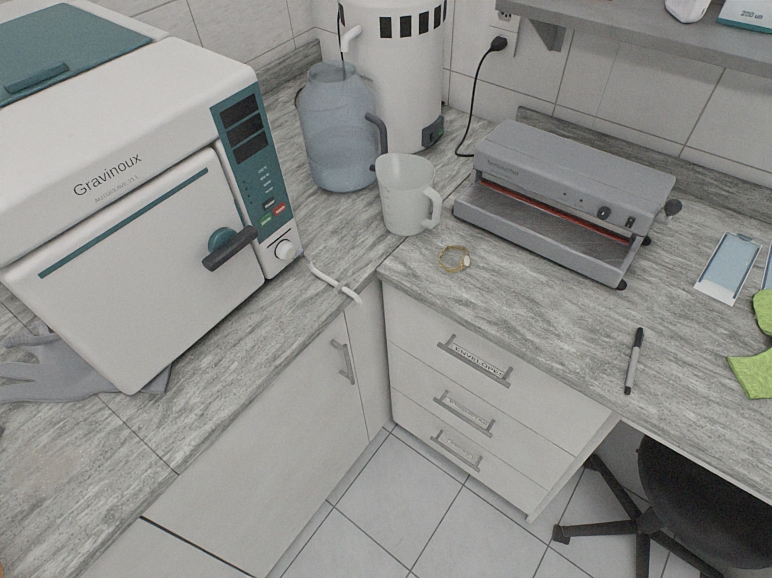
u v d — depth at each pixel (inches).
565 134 44.98
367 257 37.59
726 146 37.86
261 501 40.42
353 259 37.48
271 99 53.41
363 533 56.77
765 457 27.02
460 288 35.38
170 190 24.46
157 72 25.11
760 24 29.13
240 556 42.10
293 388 35.83
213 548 37.05
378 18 35.97
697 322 33.01
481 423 44.53
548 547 55.43
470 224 39.77
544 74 43.07
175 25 42.94
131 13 39.55
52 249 21.09
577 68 40.95
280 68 54.14
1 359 32.22
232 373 31.18
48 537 25.11
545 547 55.44
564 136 45.17
